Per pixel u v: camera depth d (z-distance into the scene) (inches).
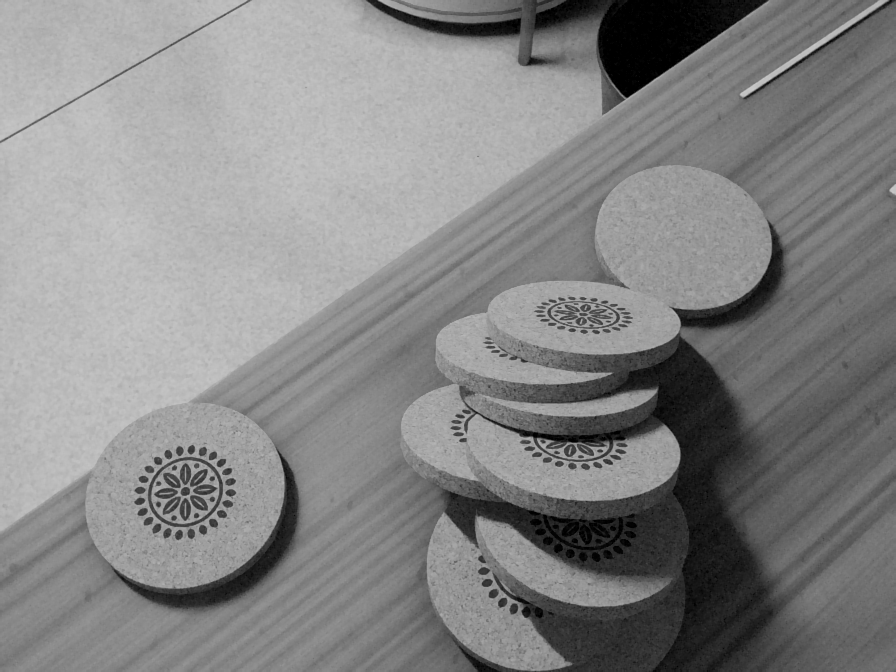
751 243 25.50
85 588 21.99
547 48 74.24
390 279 25.47
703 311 24.75
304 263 65.97
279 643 21.48
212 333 63.66
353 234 66.98
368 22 75.31
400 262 25.70
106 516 22.28
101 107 71.65
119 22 75.22
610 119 27.76
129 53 73.88
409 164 69.54
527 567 20.03
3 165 69.38
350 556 22.32
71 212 67.68
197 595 21.93
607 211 25.92
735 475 23.19
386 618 21.72
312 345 24.64
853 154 27.26
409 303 25.17
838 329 24.89
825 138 27.50
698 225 25.74
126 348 63.17
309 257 66.18
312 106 71.76
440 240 26.00
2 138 70.40
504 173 69.23
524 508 19.68
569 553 20.34
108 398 61.65
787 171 27.00
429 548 21.59
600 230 25.66
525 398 21.23
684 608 21.42
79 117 71.25
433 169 69.36
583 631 20.81
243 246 66.54
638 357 21.76
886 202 26.57
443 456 21.10
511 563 20.06
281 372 24.31
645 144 27.39
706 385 24.20
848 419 23.82
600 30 61.66
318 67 73.36
